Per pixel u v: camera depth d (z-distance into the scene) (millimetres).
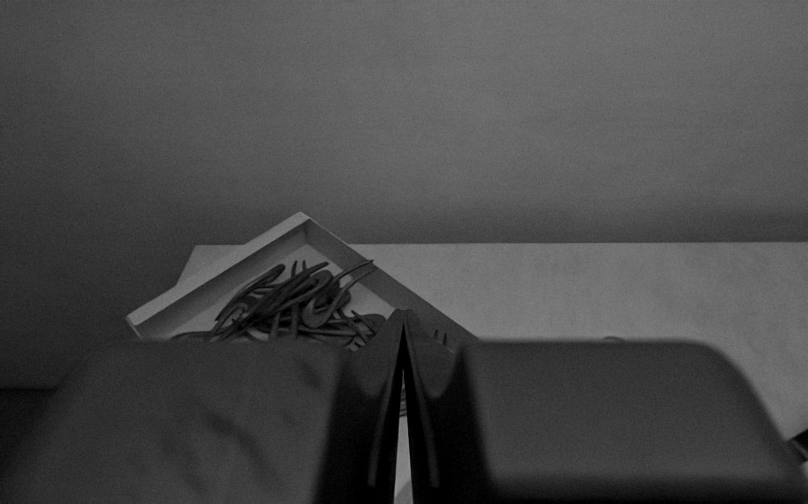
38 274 926
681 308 641
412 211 782
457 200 762
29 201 778
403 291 514
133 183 745
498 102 628
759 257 714
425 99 627
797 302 647
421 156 697
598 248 733
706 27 551
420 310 510
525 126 656
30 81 615
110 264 899
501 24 552
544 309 641
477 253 727
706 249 729
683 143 673
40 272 921
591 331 613
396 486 349
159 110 645
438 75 601
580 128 657
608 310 639
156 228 822
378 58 585
